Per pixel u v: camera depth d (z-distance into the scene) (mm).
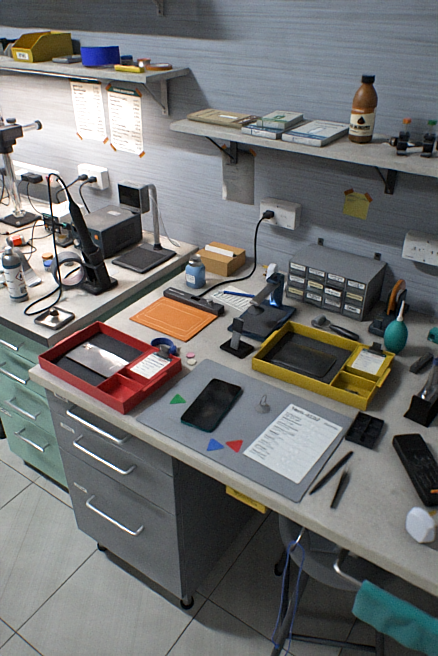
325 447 1108
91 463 1426
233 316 1534
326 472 1058
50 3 1795
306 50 1392
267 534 1839
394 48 1273
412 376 1306
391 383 1284
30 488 2005
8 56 1815
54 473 1920
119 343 1418
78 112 1954
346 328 1481
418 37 1234
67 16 1780
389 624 962
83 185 2124
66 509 1926
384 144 1296
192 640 1545
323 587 1678
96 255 1586
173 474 1218
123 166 1954
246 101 1557
